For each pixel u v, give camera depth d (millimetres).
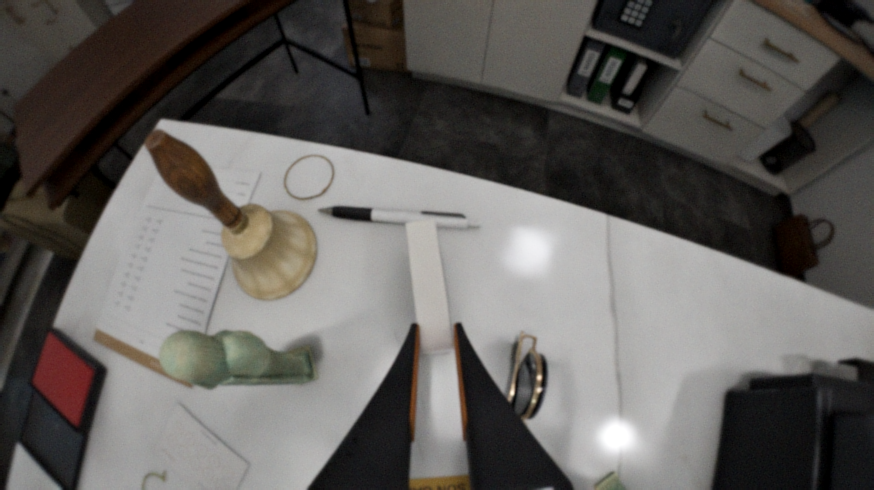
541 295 264
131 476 190
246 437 215
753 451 170
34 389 194
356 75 1264
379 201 293
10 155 1233
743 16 709
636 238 284
